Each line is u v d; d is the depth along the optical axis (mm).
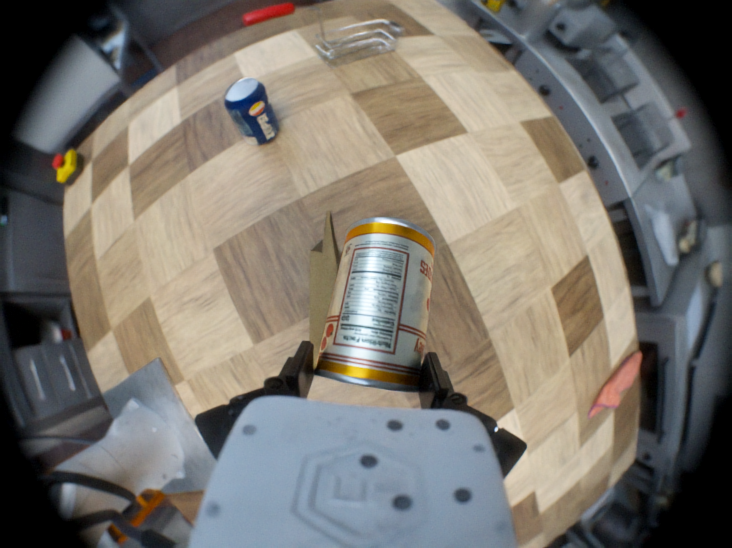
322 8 386
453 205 371
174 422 310
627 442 388
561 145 402
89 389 583
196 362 333
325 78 370
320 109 366
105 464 147
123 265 328
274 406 86
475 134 383
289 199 355
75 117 447
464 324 363
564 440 368
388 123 372
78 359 589
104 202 327
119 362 316
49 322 531
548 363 371
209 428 86
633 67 349
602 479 376
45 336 542
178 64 352
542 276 377
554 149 398
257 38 369
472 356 361
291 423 79
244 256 347
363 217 361
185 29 1218
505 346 366
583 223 393
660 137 414
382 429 80
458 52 398
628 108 472
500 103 394
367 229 174
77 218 317
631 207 438
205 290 340
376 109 372
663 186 461
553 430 367
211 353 336
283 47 370
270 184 354
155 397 310
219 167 350
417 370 152
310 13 382
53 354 455
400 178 367
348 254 176
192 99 351
